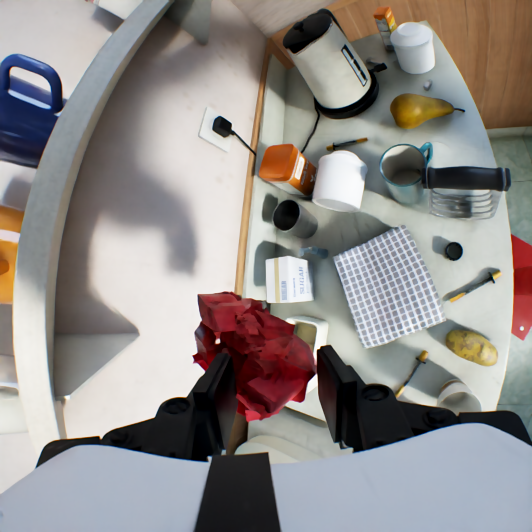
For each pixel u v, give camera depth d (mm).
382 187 401
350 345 390
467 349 234
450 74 307
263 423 410
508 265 232
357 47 472
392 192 342
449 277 299
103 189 266
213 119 420
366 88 404
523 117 554
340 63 342
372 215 407
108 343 224
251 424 416
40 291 78
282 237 539
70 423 184
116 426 239
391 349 339
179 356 355
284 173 418
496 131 734
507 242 238
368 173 423
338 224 452
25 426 76
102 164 261
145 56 289
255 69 548
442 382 267
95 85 94
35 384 66
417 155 296
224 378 81
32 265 75
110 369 255
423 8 349
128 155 294
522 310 624
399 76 389
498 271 238
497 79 463
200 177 409
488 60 411
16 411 74
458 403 233
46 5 114
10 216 93
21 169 166
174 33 327
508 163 737
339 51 321
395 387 317
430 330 303
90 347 195
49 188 82
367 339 311
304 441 346
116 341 238
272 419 427
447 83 313
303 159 449
